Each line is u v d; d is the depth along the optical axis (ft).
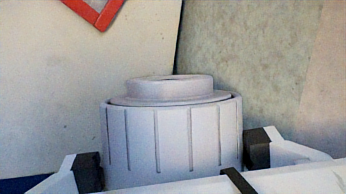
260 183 0.365
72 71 0.830
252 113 0.769
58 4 0.772
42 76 0.801
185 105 0.474
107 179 0.531
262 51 0.740
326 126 0.617
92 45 0.835
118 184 0.502
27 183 1.898
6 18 0.731
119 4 0.819
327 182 0.352
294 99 0.673
